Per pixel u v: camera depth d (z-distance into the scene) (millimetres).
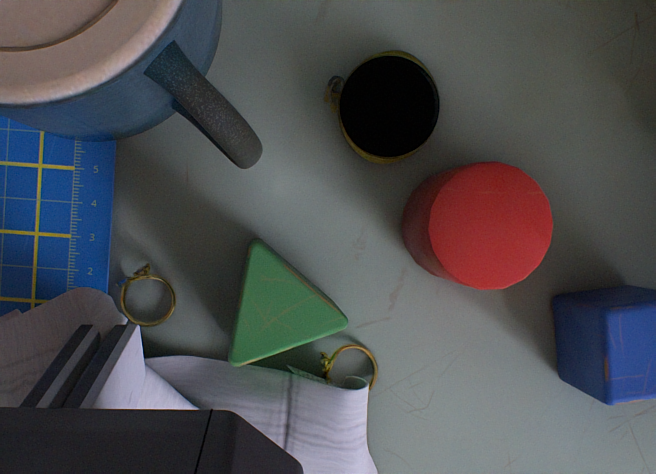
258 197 246
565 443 251
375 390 250
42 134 243
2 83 162
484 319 249
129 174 246
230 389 242
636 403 250
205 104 177
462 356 249
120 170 246
